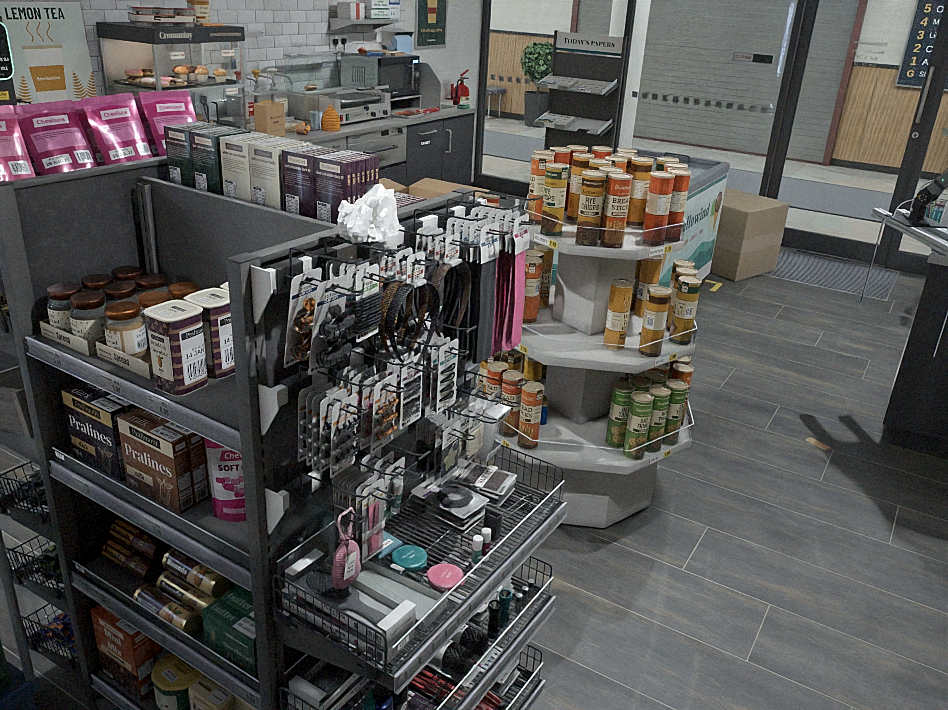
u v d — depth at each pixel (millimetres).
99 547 1965
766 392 4179
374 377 1356
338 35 5786
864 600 2764
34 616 2497
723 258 5782
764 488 3361
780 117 6299
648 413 2781
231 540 1563
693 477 3410
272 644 1526
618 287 2717
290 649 1594
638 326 3019
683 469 3463
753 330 4946
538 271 2906
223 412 1420
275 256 1262
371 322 1287
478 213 1652
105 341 1596
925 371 3547
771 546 3009
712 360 4509
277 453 1402
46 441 1758
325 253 1288
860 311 5350
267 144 1627
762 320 5107
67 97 4159
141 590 1787
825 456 3624
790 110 6257
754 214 5588
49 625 2243
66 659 2108
